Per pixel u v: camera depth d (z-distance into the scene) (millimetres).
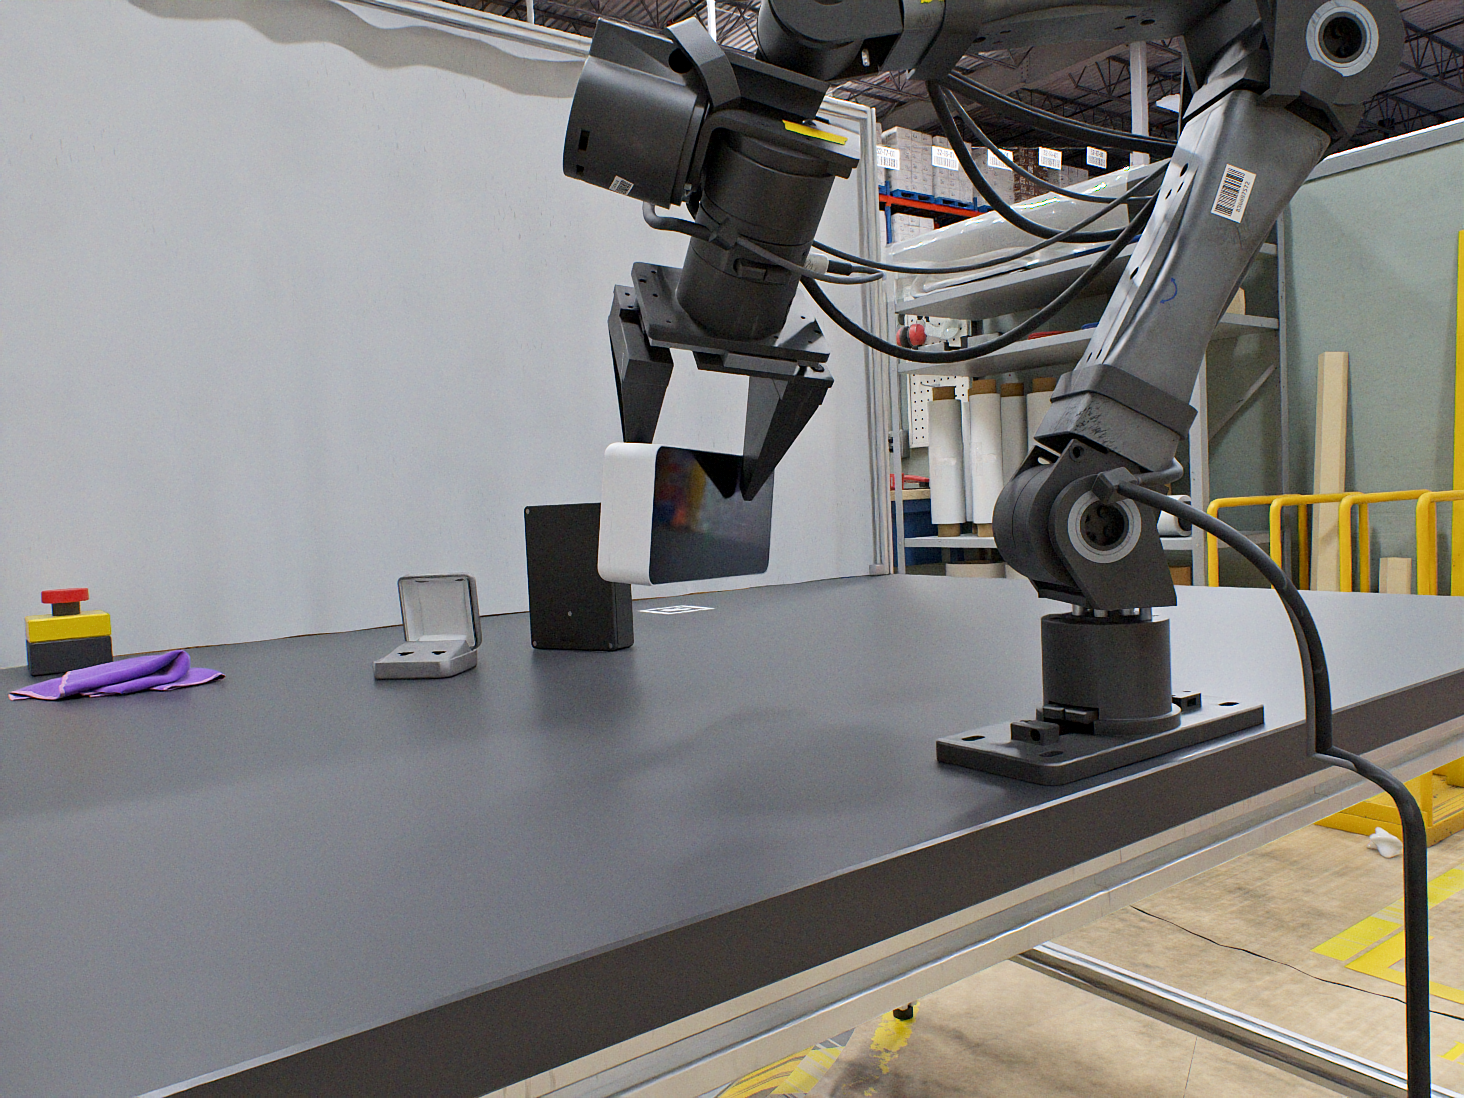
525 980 310
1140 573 517
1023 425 3831
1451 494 2540
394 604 1330
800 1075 1628
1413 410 2956
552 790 511
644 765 551
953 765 522
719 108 507
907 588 1505
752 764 543
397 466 1331
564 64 1456
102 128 1131
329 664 993
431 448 1347
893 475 4071
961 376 4104
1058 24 534
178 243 1181
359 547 1293
